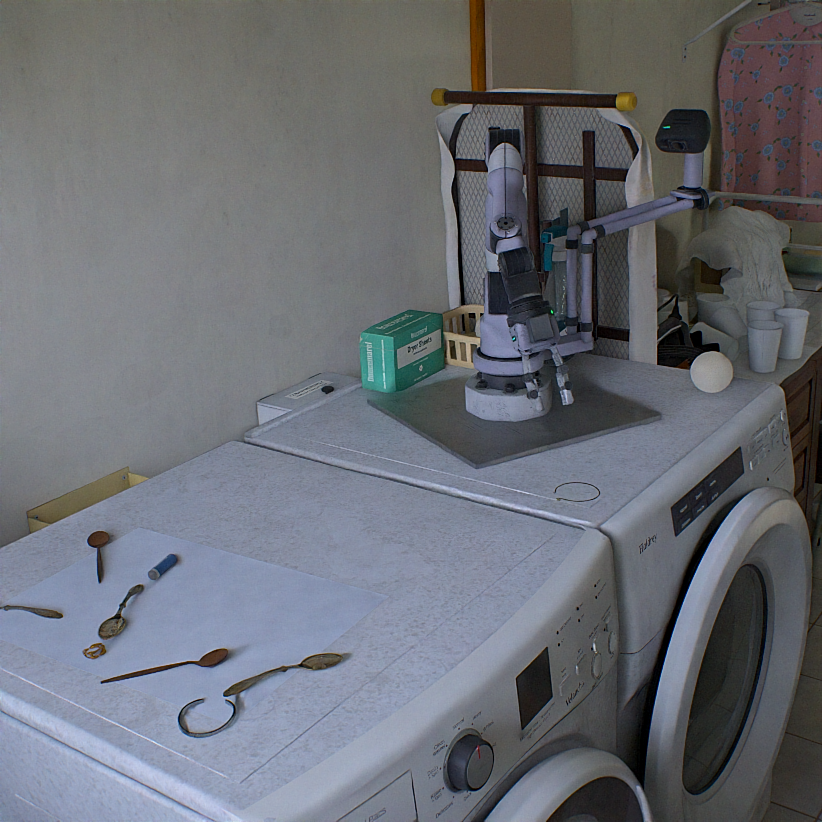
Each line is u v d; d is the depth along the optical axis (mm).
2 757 1300
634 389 2105
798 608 2131
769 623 2107
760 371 2801
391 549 1543
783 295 3320
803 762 2600
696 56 3536
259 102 2056
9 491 1764
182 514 1674
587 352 2393
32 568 1536
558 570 1471
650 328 2273
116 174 1827
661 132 1999
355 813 1119
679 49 3429
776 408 2051
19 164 1682
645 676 1678
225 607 1417
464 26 2523
